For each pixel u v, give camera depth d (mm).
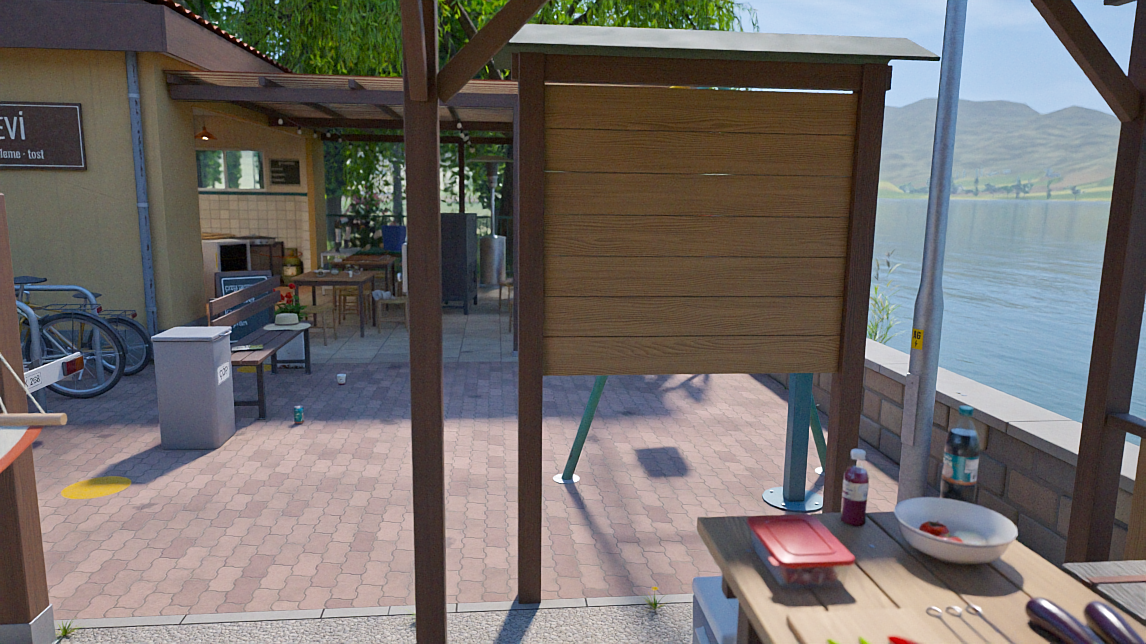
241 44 8014
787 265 2882
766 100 2769
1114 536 2956
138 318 6768
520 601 2965
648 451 4741
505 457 4599
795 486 3955
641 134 2744
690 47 2500
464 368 6872
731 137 2779
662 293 2850
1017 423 3512
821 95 2787
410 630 2783
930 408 3485
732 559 1765
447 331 8649
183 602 2949
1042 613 1481
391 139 12563
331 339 8099
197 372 4577
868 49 2612
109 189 6563
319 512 3783
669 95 2731
